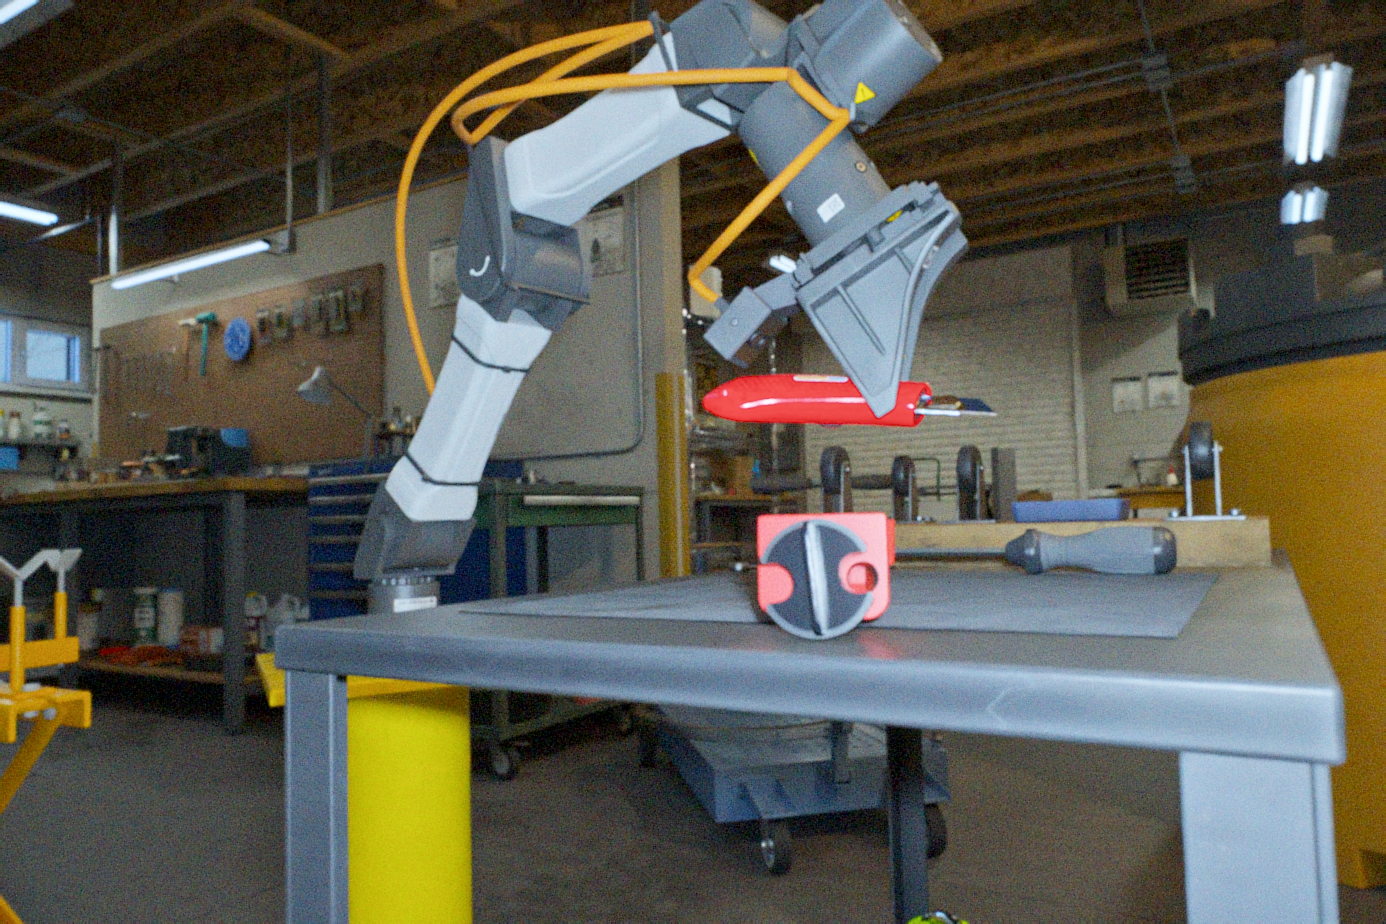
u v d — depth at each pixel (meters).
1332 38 4.514
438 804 0.821
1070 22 4.572
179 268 4.459
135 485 3.593
